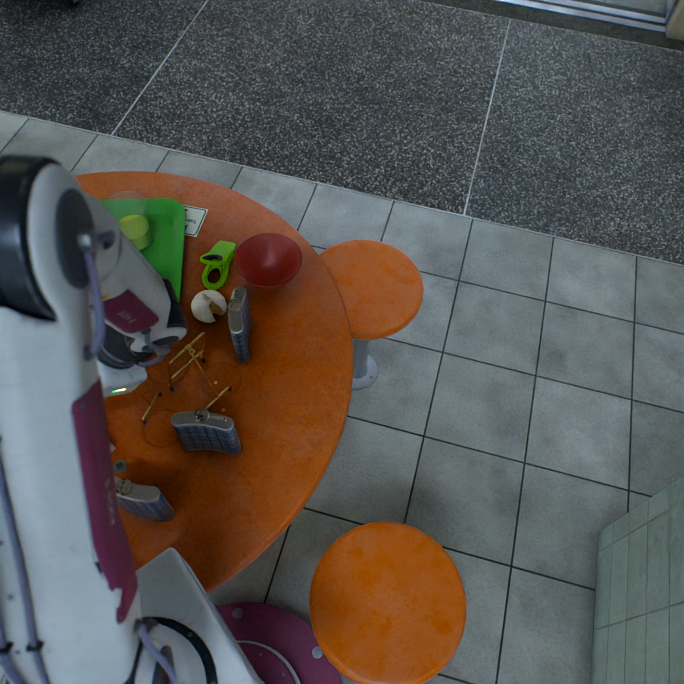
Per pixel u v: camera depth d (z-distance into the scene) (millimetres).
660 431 1848
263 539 902
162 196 1244
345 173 2356
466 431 1821
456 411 1854
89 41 2711
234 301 980
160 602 729
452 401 1871
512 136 2506
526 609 1573
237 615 1485
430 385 1896
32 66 2606
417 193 2317
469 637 1533
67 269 365
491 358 1956
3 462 383
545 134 2521
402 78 2670
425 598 1156
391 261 1570
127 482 822
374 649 1107
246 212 1231
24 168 346
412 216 2256
